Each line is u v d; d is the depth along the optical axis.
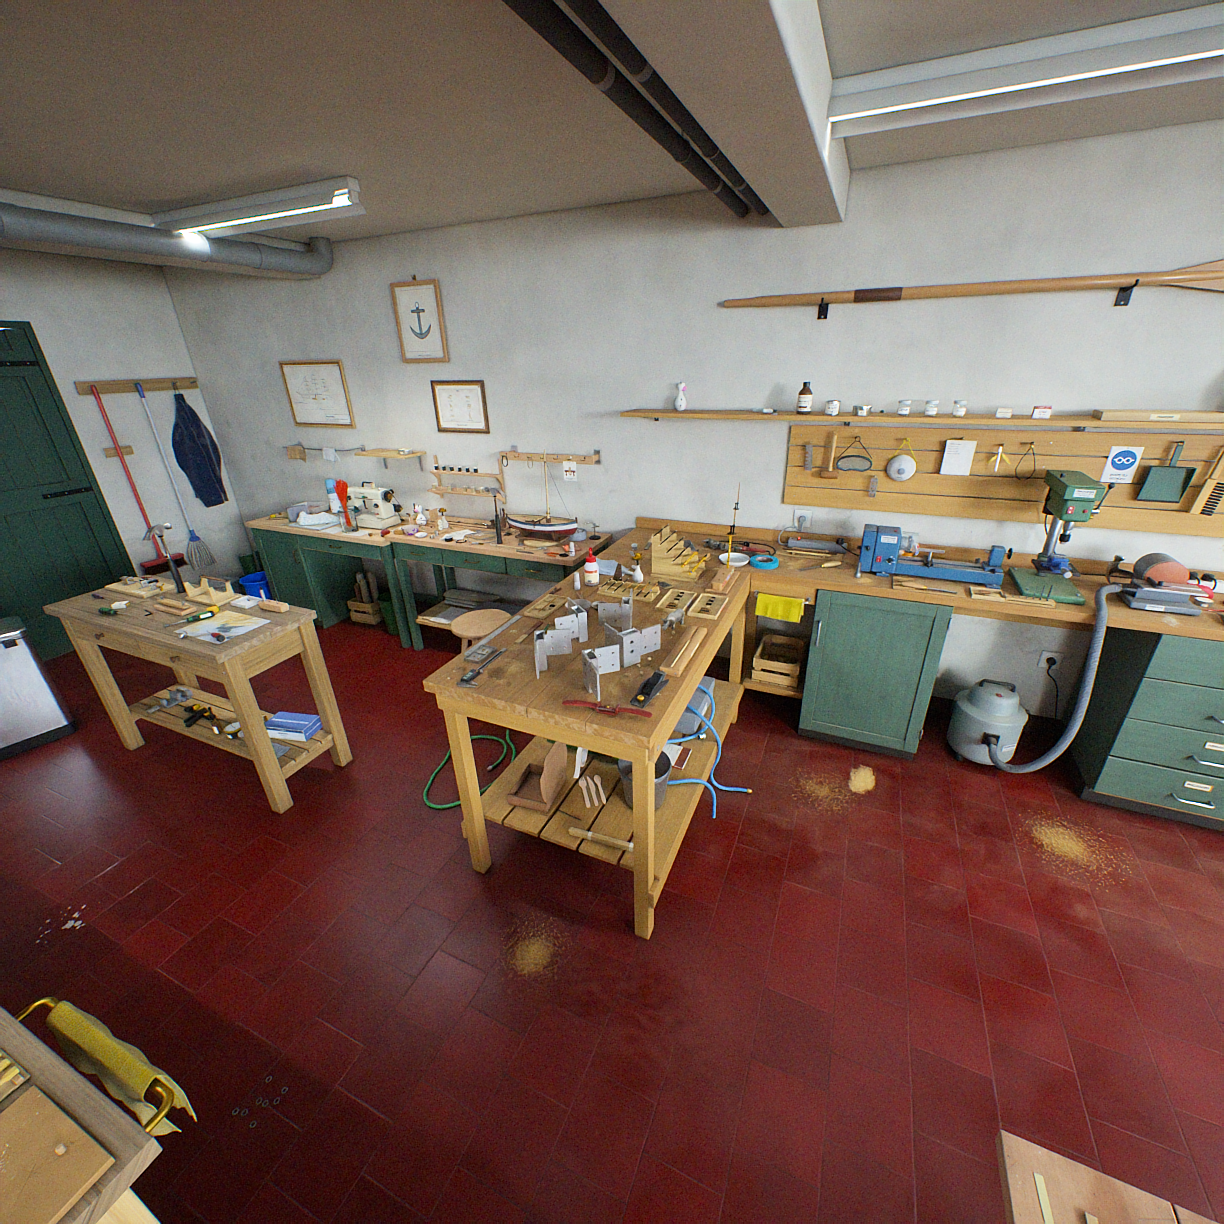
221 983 1.705
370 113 1.565
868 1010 1.596
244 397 4.020
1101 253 1.968
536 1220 1.222
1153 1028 1.538
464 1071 1.480
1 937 1.859
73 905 1.964
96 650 2.556
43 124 1.586
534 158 1.948
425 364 3.287
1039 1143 1.321
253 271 3.073
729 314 2.526
